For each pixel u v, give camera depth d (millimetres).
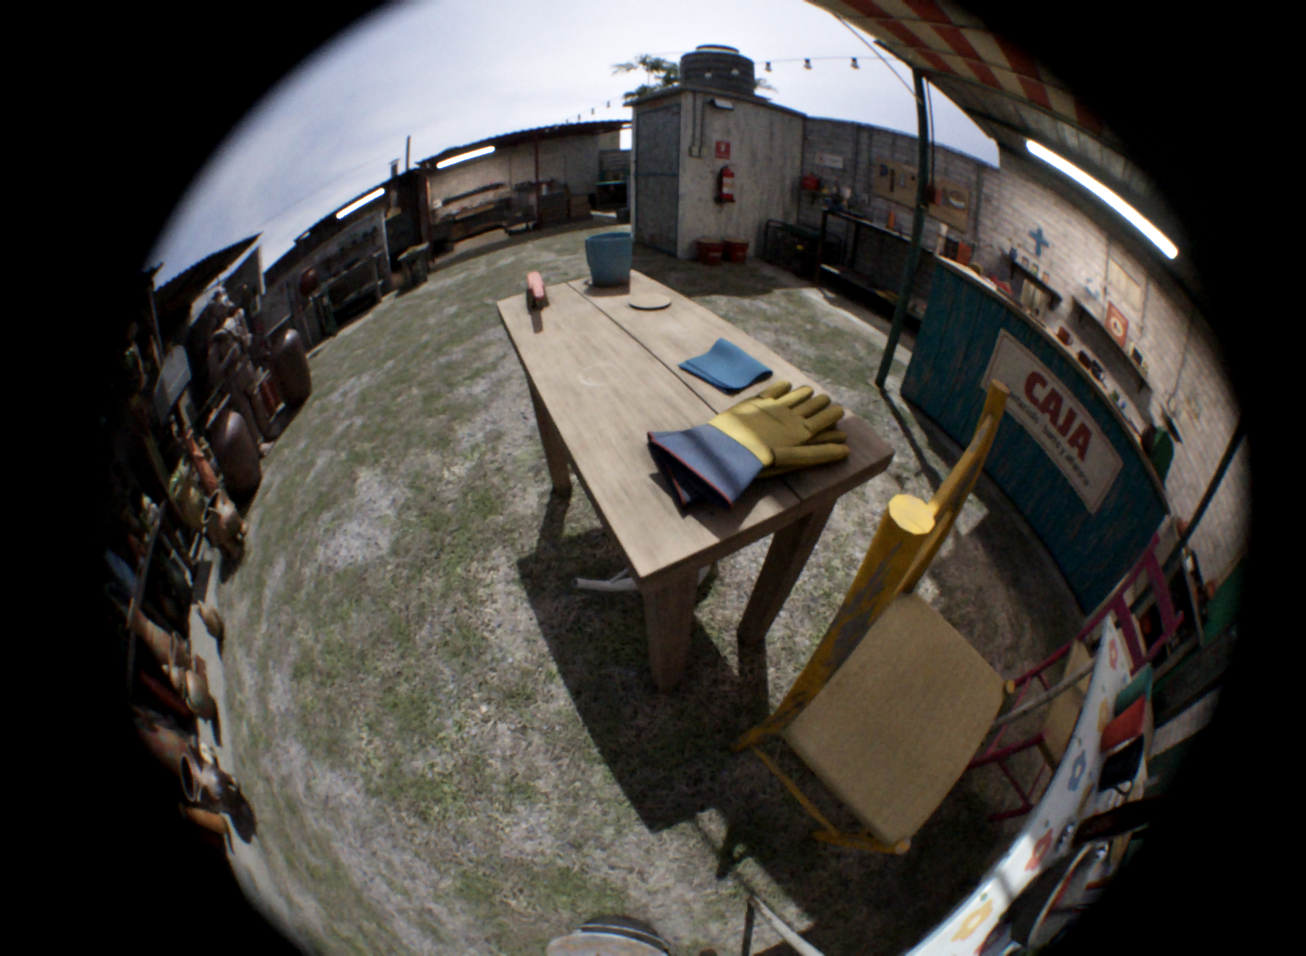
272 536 1157
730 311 2452
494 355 2066
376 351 2382
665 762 820
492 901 442
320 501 1319
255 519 1214
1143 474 429
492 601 1094
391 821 542
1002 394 345
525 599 1107
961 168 1230
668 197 2987
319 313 2999
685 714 903
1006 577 1132
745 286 2837
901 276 2719
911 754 448
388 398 1826
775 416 467
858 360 2113
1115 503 672
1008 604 1052
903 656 571
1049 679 788
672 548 395
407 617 1023
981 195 1281
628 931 367
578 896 523
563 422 520
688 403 549
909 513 208
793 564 708
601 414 531
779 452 426
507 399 1753
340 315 3599
